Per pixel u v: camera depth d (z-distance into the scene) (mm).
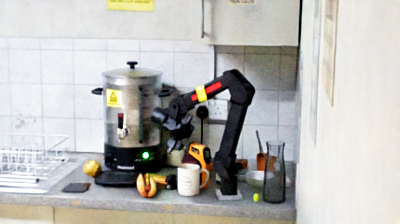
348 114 572
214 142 2561
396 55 341
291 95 2480
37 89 2634
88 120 2625
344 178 590
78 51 2578
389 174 351
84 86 2601
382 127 380
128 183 2134
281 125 2508
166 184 2136
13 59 2626
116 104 2262
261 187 2100
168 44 2517
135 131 2272
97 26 2555
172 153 2413
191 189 2047
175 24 2506
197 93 2018
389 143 354
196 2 2157
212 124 2549
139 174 2249
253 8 2132
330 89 764
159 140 2355
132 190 2113
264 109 2506
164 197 2039
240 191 2112
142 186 2020
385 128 369
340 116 648
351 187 531
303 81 1762
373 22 432
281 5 2117
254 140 2535
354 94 530
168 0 2493
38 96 2639
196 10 2162
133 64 2323
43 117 2655
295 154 2140
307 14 1621
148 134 2296
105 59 2567
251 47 2470
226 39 2164
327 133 817
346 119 588
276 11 2122
